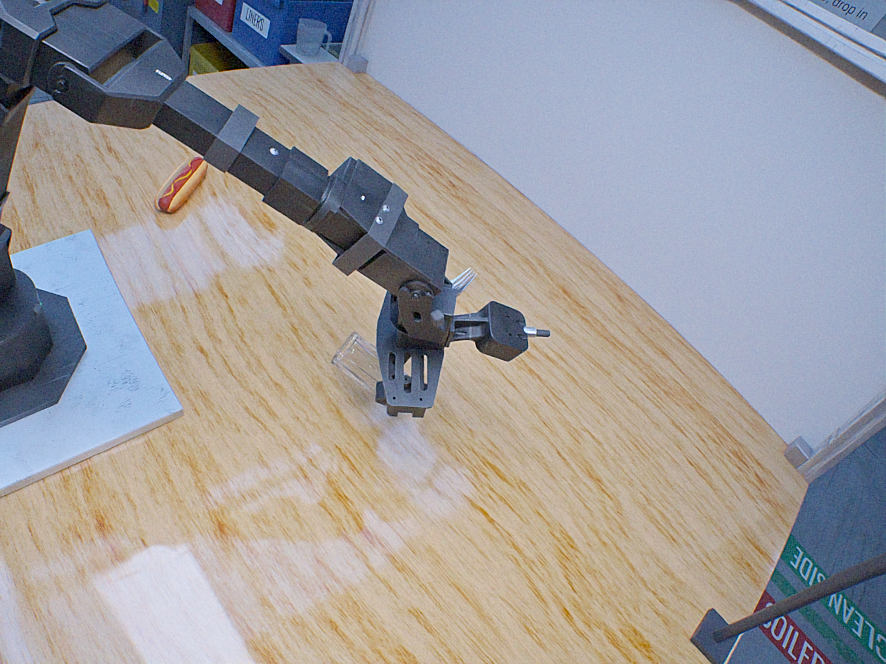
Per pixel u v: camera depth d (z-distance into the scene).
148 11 2.326
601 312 0.956
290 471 0.585
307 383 0.670
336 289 0.794
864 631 1.701
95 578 0.433
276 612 0.477
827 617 1.702
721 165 0.824
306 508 0.562
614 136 0.954
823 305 0.763
